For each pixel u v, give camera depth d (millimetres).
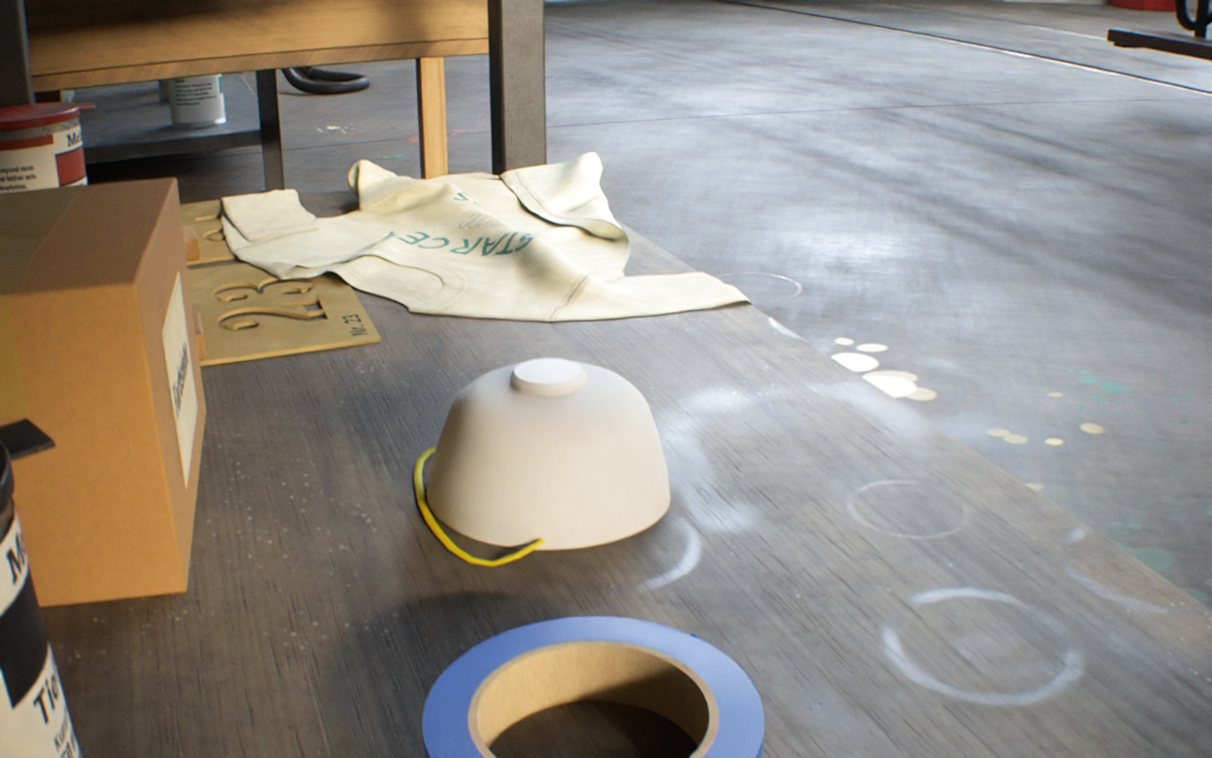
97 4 1263
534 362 561
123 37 1288
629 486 529
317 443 624
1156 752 380
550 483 515
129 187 588
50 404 439
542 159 1260
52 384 436
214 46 1331
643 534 533
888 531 532
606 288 839
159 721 403
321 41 1375
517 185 1122
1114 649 439
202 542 524
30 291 423
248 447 619
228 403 675
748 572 501
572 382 540
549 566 507
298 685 426
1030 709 407
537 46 1212
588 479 518
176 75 1327
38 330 427
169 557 476
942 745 391
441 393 687
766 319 807
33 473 447
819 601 479
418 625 465
